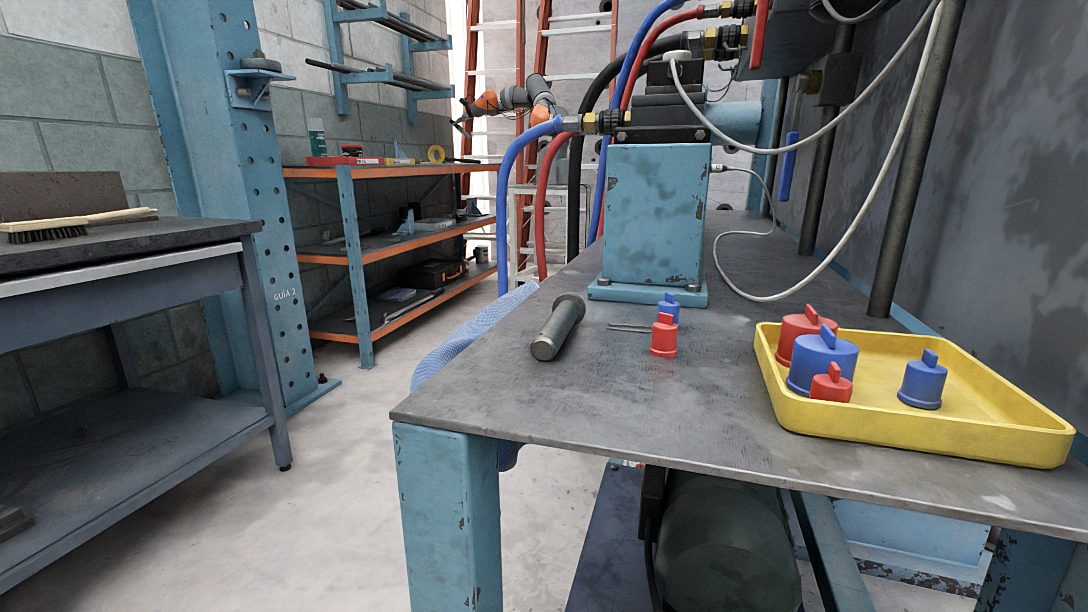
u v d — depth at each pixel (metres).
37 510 1.024
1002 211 0.336
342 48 2.409
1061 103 0.293
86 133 1.442
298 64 2.157
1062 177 0.286
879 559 1.089
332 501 1.332
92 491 1.079
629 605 0.672
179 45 1.557
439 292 2.754
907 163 0.405
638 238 0.494
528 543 1.182
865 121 0.620
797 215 0.948
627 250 0.501
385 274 2.910
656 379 0.321
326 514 1.284
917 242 0.451
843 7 0.450
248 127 1.545
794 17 0.653
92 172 1.209
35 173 1.109
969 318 0.361
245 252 1.257
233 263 1.231
